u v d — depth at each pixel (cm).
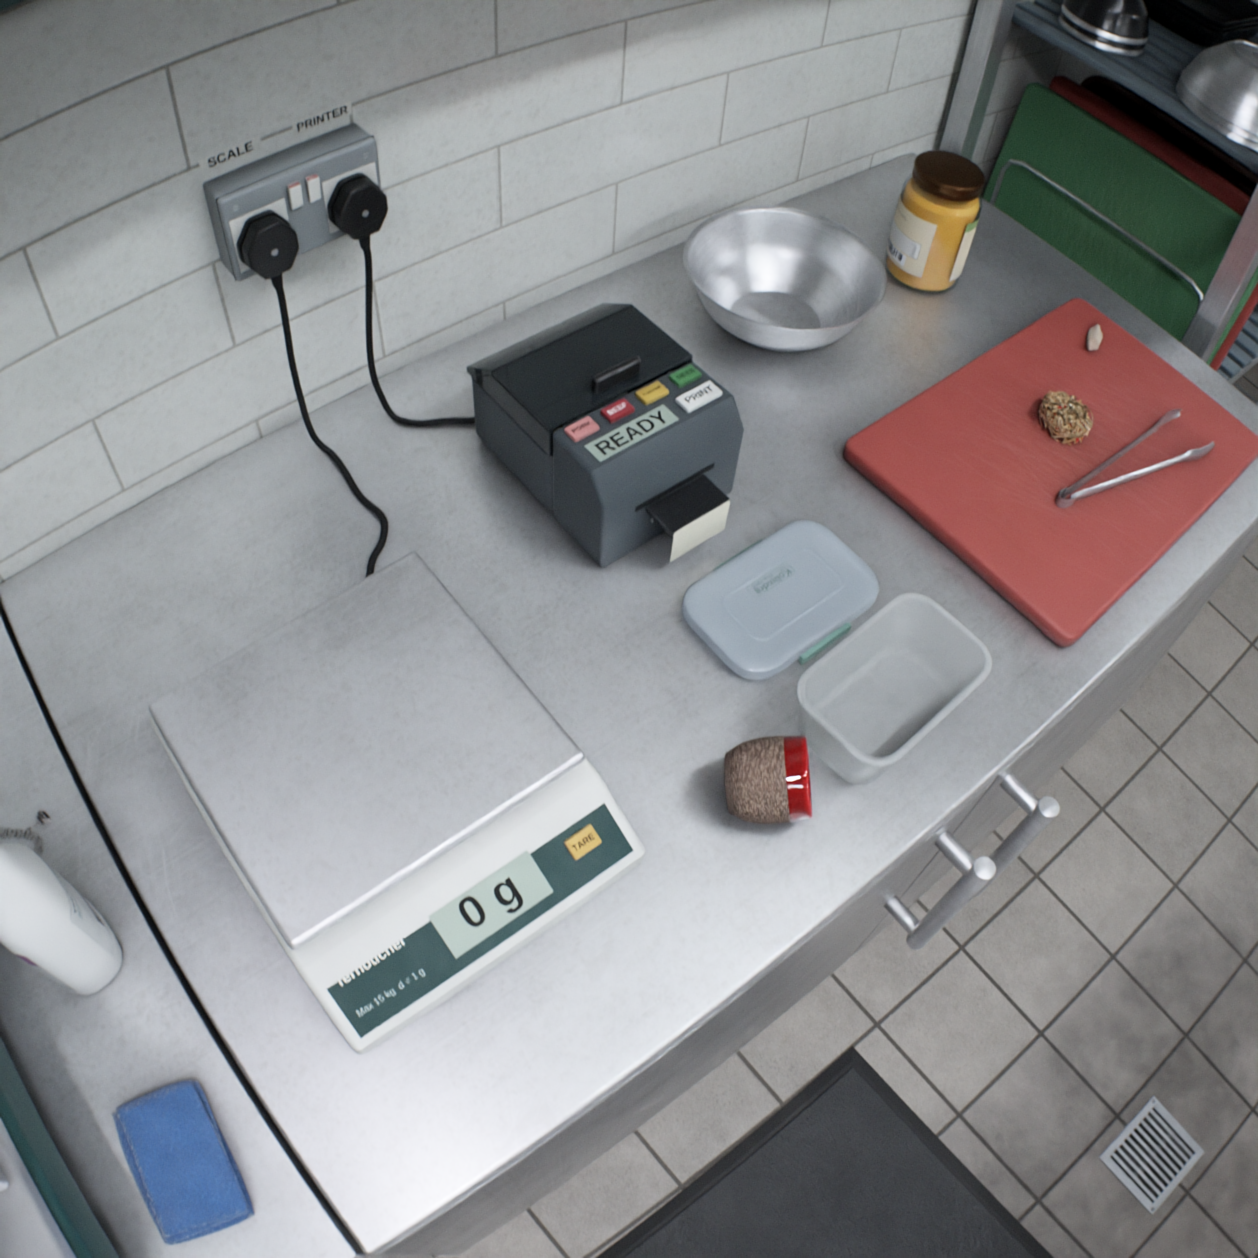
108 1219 62.6
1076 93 140.7
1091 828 180.2
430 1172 67.4
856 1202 143.2
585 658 91.1
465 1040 72.9
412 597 83.5
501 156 97.7
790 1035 158.5
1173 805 183.3
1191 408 111.6
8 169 65.5
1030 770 114.9
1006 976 164.8
